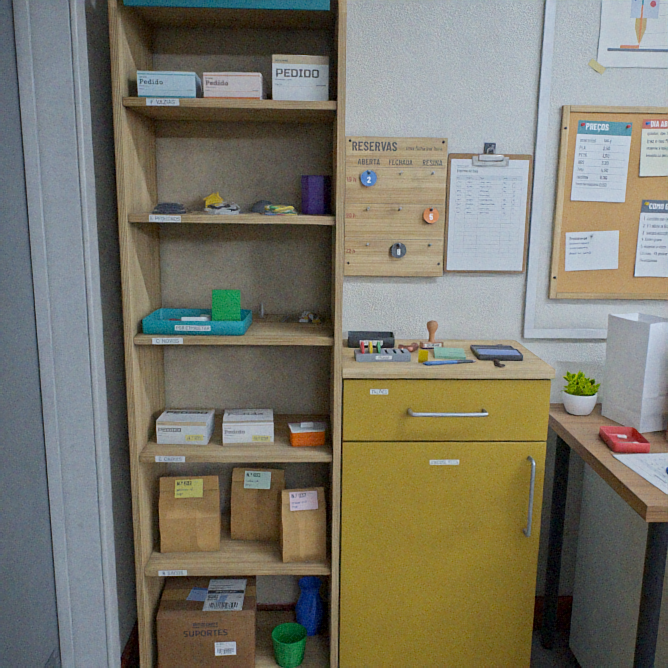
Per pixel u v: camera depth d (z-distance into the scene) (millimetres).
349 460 1693
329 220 1585
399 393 1665
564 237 1933
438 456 1700
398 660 1807
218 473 2032
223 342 1631
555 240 1927
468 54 1840
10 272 1416
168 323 1640
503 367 1671
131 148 1597
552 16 1814
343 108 1529
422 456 1699
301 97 1569
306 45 1809
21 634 1480
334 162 1712
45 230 1517
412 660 1809
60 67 1452
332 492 1721
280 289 1932
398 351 1734
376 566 1752
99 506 1655
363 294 1956
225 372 1973
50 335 1554
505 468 1713
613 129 1879
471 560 1759
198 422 1744
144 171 1722
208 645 1821
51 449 1603
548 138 1890
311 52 1812
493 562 1762
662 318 1804
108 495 1688
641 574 1618
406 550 1747
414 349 1804
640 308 1994
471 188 1893
